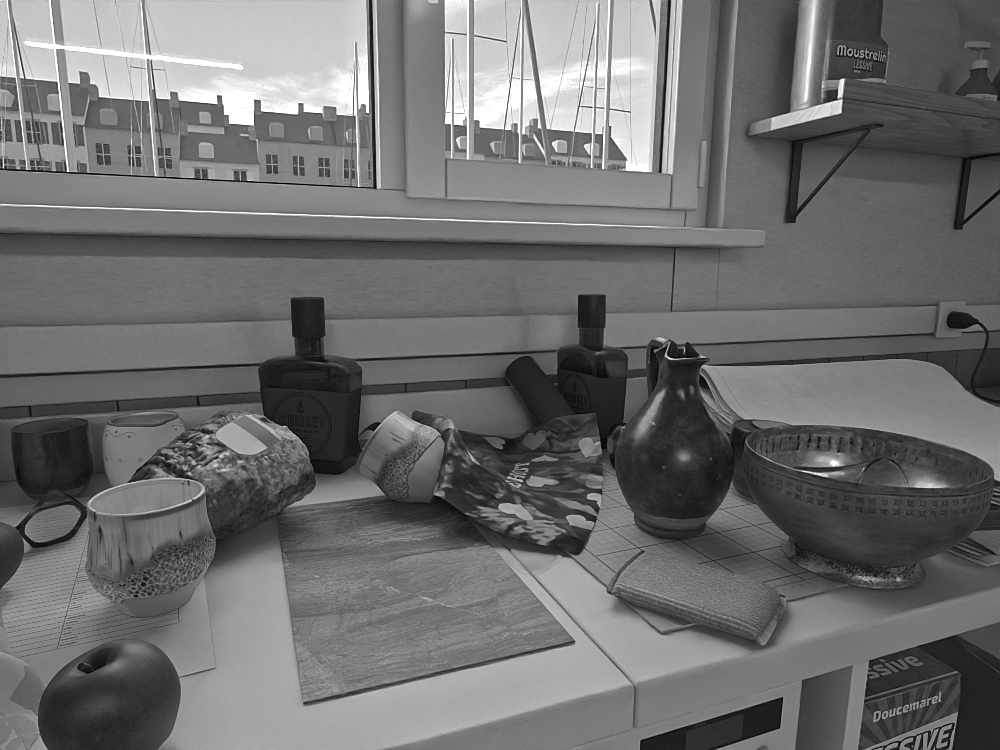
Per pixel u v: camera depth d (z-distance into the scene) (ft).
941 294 4.722
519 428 3.507
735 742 1.838
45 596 1.774
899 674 2.662
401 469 2.305
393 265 3.227
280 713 1.330
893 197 4.383
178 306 2.907
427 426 2.440
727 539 2.168
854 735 1.904
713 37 3.814
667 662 1.513
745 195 3.934
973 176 4.631
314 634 1.599
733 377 3.224
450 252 3.322
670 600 1.679
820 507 1.761
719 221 3.913
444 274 3.331
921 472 2.130
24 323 2.706
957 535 1.714
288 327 3.023
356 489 2.634
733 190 3.896
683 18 3.643
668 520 2.111
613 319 3.658
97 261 2.763
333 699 1.374
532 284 3.521
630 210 3.811
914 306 4.544
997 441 2.880
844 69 3.464
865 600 1.801
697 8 3.663
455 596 1.787
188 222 2.617
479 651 1.536
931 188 4.499
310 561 1.986
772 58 3.835
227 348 2.942
